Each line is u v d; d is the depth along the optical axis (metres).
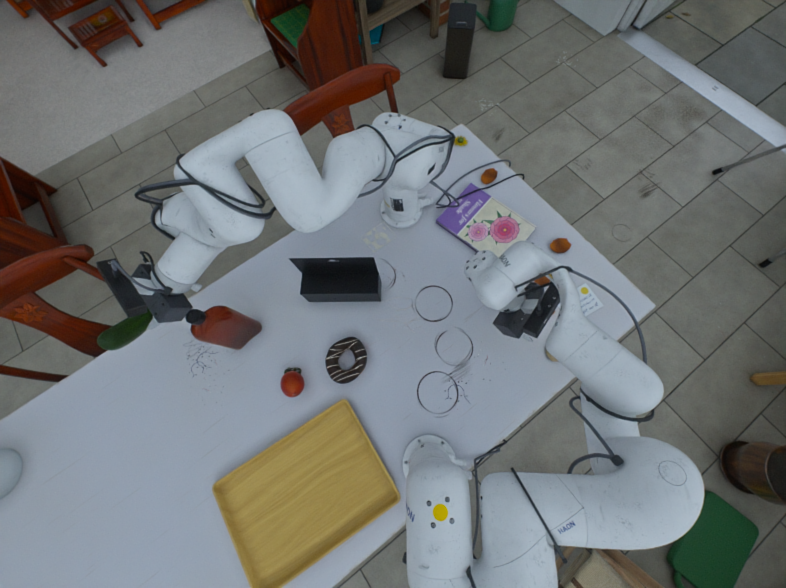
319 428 0.747
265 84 2.082
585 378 0.483
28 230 1.486
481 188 0.917
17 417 0.780
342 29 1.709
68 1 2.114
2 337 1.605
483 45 2.124
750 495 1.285
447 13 2.146
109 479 0.730
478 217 0.888
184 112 2.032
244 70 2.129
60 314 0.851
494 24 2.119
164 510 0.706
